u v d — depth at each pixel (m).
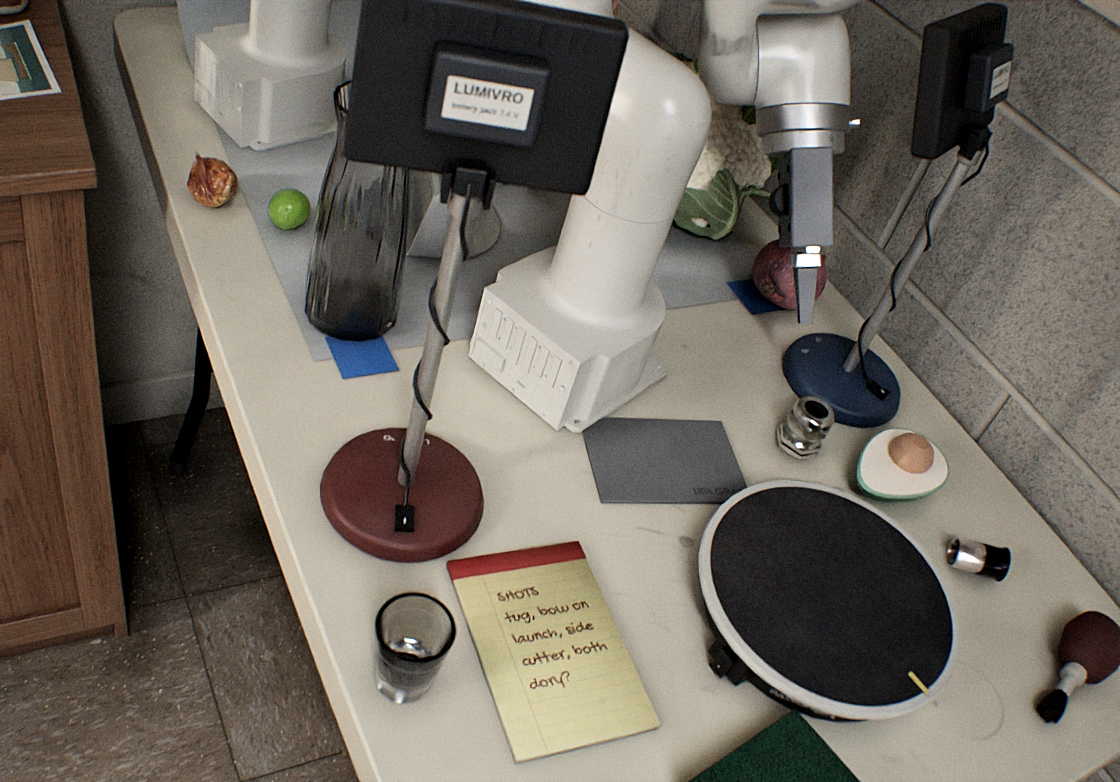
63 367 0.995
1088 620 0.745
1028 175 0.852
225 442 1.693
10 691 1.295
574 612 0.686
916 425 0.929
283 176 0.982
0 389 0.987
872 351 0.971
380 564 0.685
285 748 1.337
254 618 1.468
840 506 0.766
